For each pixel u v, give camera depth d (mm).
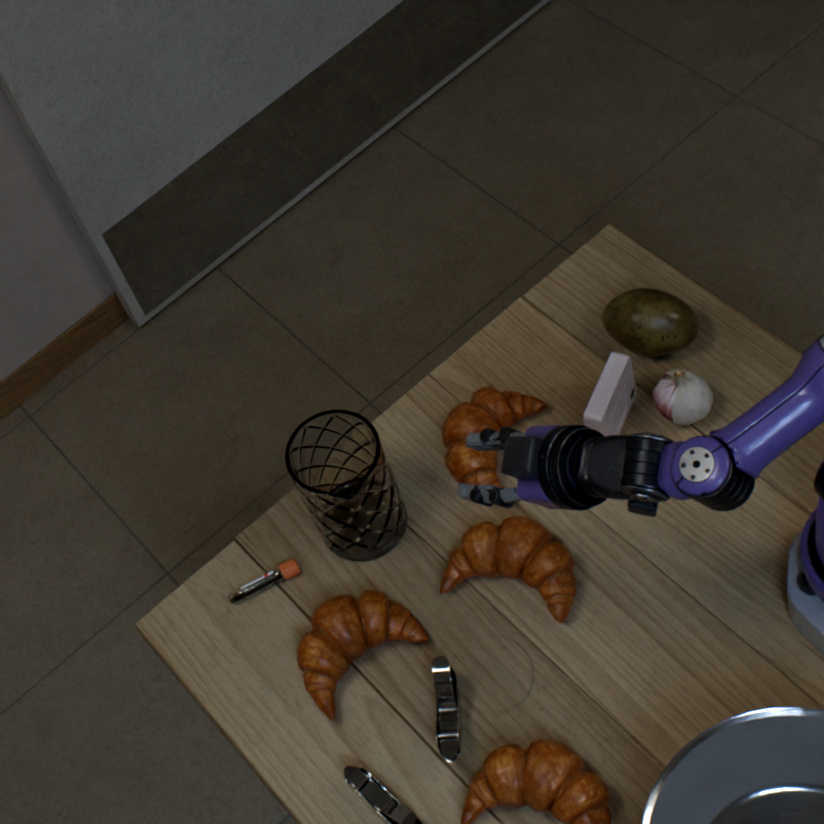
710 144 3001
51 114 2704
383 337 2941
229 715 1650
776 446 1232
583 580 1632
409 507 1739
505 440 1443
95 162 2818
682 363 1753
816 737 1353
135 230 2960
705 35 3169
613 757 1515
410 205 3115
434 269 3003
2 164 2766
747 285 2790
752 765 1377
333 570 1719
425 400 1818
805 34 3098
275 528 1771
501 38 3301
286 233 3161
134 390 3028
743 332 1756
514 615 1629
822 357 1223
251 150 3032
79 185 2823
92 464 2950
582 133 3104
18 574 2848
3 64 2593
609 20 3267
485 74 3272
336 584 1707
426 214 3090
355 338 2957
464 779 1542
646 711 1533
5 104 2704
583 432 1356
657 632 1577
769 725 1355
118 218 2920
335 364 2934
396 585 1687
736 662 1537
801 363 1240
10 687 2714
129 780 2551
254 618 1710
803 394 1227
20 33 2581
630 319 1732
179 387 3002
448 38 3201
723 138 3001
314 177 3178
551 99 3180
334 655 1614
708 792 1375
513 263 2961
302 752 1604
